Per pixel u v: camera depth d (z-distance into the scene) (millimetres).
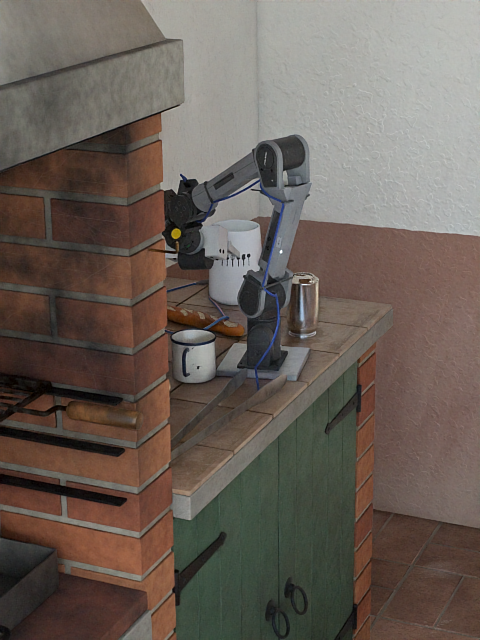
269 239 2563
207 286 3181
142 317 2007
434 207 3746
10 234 2021
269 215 3954
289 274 2626
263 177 2511
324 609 2960
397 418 3980
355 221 3852
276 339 2650
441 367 3877
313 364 2688
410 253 3814
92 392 2050
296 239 3942
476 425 3886
